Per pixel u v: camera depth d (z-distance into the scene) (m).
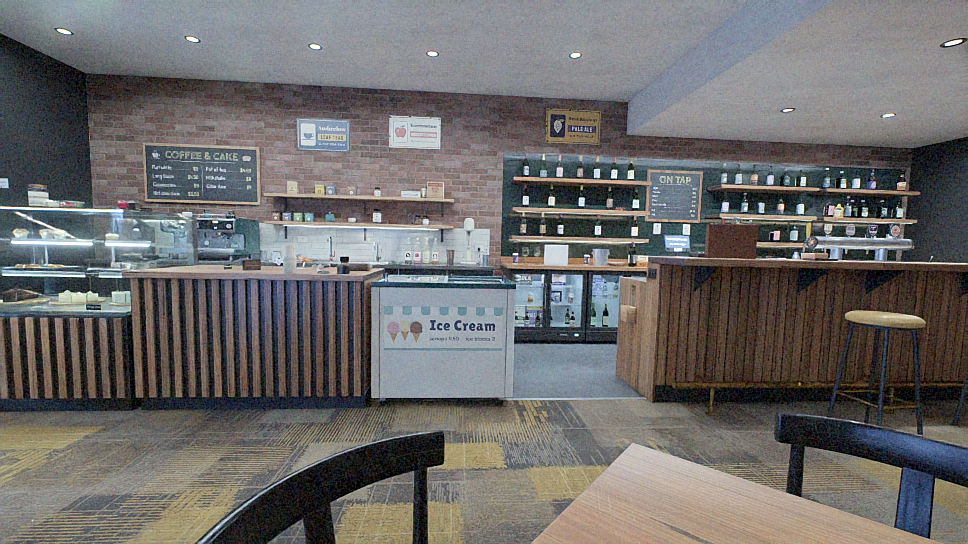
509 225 5.209
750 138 5.265
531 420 2.662
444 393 2.809
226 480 1.918
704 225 5.408
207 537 0.521
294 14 3.383
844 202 5.534
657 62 4.092
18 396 2.544
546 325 4.758
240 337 2.626
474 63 4.211
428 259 4.973
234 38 3.808
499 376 2.829
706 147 5.336
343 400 2.780
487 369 2.819
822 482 2.019
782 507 0.619
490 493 1.865
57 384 2.571
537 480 1.978
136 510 1.692
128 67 4.513
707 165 5.344
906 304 3.110
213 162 4.853
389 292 2.723
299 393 2.703
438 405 2.875
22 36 3.867
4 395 2.537
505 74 4.462
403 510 1.731
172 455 2.128
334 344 2.676
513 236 4.922
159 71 4.601
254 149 4.878
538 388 3.270
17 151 3.979
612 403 2.989
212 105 4.829
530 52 3.945
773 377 3.074
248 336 2.647
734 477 0.698
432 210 5.128
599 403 2.983
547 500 1.823
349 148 4.984
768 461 2.210
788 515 0.600
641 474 0.700
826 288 3.048
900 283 3.088
